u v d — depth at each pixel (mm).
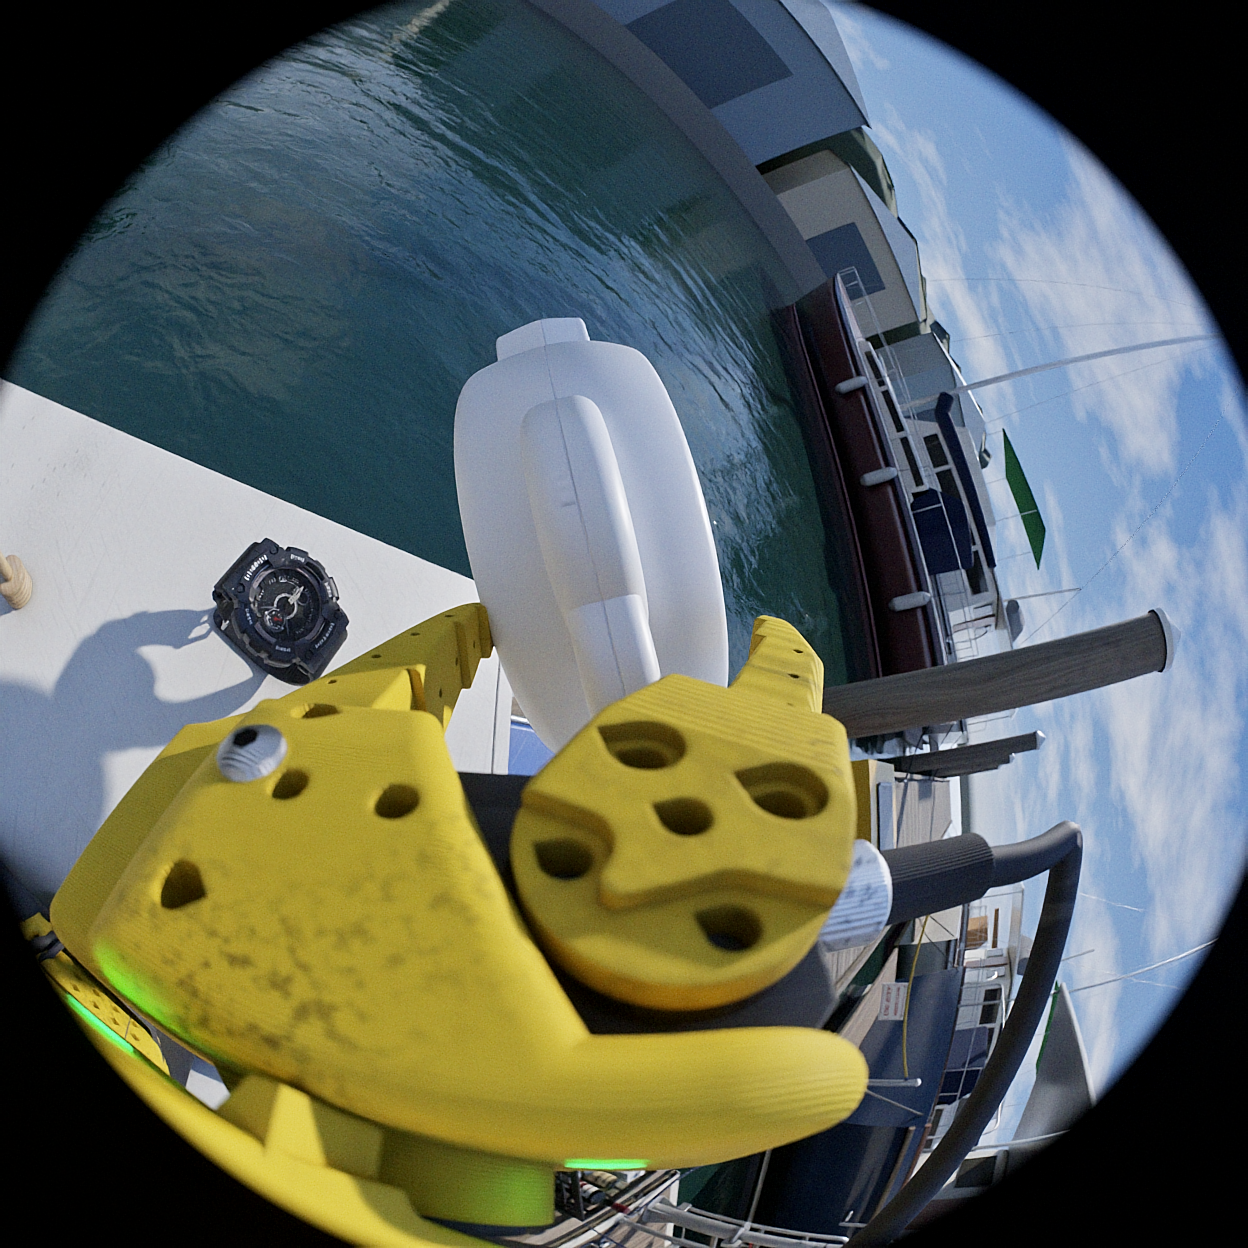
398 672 69
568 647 99
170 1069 86
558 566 79
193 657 195
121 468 163
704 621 103
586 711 108
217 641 208
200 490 207
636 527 93
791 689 69
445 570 343
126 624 164
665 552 96
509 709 364
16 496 100
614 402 96
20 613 106
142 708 165
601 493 76
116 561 161
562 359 104
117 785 143
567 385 98
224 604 192
